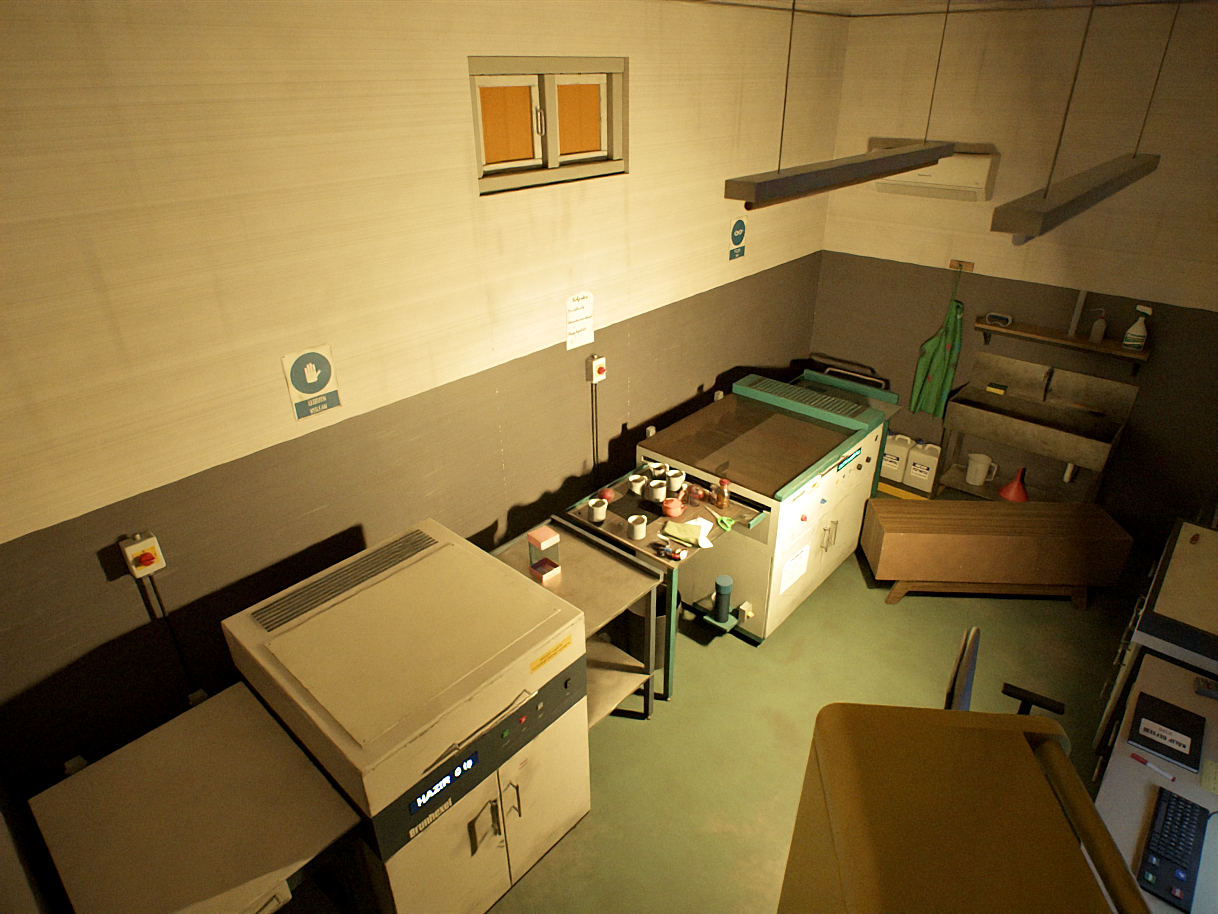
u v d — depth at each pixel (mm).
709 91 4092
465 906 2594
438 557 2879
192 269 2386
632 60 3578
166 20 2127
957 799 1805
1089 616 4314
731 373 5239
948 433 5085
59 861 2024
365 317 2915
